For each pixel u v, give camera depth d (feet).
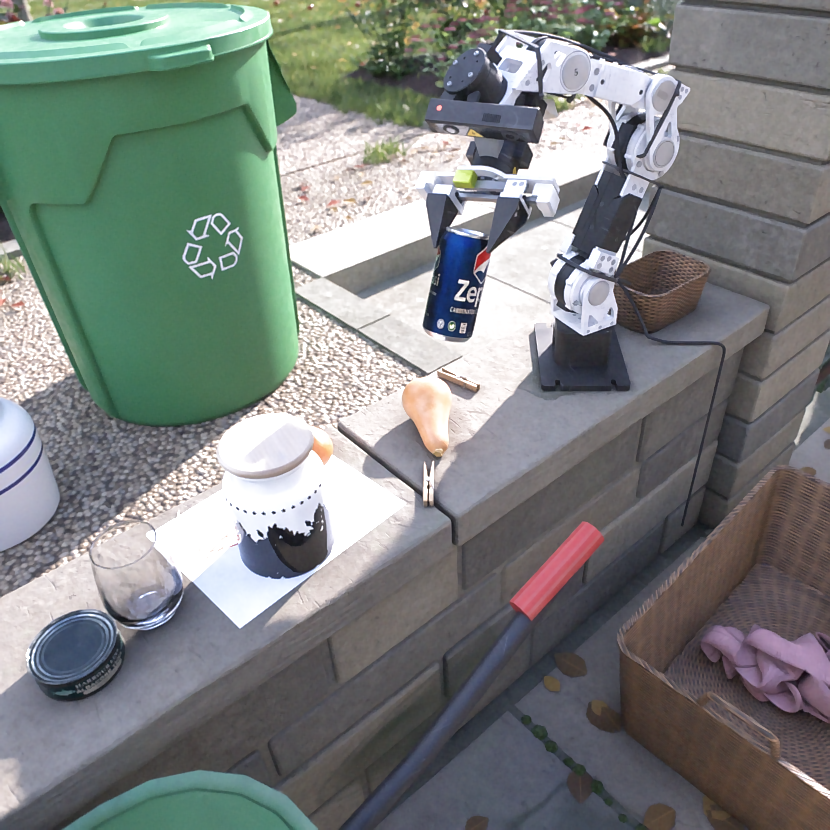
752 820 3.385
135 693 2.204
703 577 4.072
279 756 2.866
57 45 4.381
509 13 13.815
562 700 4.081
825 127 3.390
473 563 3.214
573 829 3.513
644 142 2.972
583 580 4.195
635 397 3.343
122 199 4.605
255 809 1.884
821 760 3.688
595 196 3.189
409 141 11.865
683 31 3.712
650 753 3.805
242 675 2.326
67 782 2.016
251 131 5.006
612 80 2.712
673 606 3.876
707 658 4.212
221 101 4.596
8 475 4.532
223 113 4.702
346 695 2.997
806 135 3.473
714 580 4.239
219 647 2.328
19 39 4.694
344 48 18.503
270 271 5.635
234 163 4.925
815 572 4.516
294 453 2.333
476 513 2.846
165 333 5.254
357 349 6.642
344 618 2.564
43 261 4.954
